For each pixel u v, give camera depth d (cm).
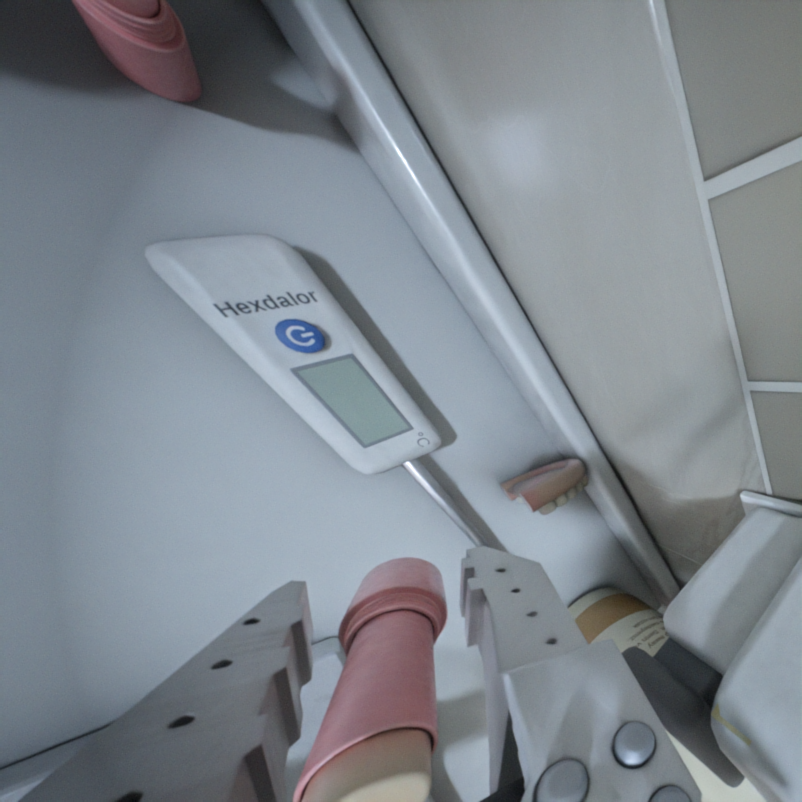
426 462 17.9
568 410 19.7
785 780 6.8
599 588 28.4
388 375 15.1
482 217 14.7
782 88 6.6
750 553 12.3
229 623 14.1
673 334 12.4
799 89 6.5
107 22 8.7
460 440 18.8
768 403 11.8
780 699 7.5
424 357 16.9
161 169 11.1
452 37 10.1
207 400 12.6
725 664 9.8
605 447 22.4
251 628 5.7
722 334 11.1
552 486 17.5
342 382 13.9
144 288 11.3
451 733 21.9
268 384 13.6
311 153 13.2
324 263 14.0
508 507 21.5
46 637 11.3
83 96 10.0
